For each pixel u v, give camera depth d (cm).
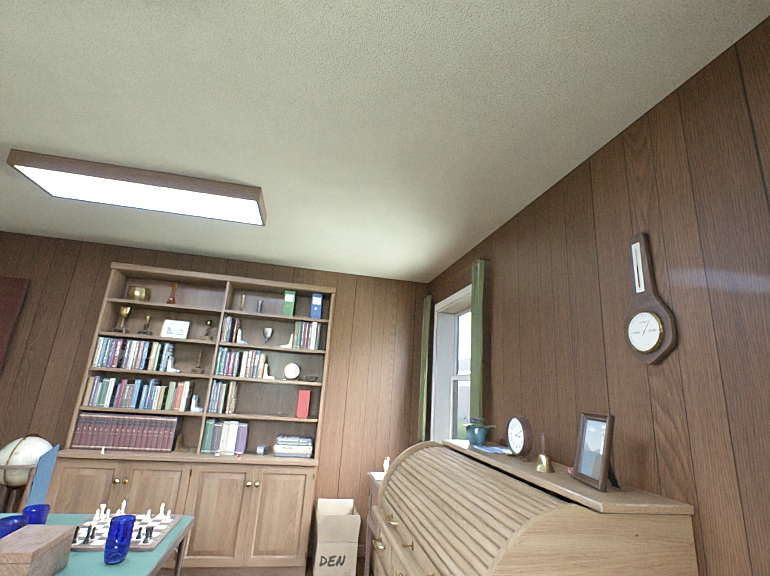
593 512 104.3
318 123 163.5
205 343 314.8
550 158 176.0
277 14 116.2
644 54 120.8
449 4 109.5
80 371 313.9
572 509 103.4
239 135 175.4
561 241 185.4
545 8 108.8
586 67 126.9
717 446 106.6
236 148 185.5
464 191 209.9
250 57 132.4
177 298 341.2
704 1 103.9
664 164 133.9
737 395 103.2
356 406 350.1
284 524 283.3
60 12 120.7
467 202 221.7
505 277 235.5
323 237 290.3
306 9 114.0
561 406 171.6
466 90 140.1
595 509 106.1
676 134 130.6
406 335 375.3
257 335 347.0
